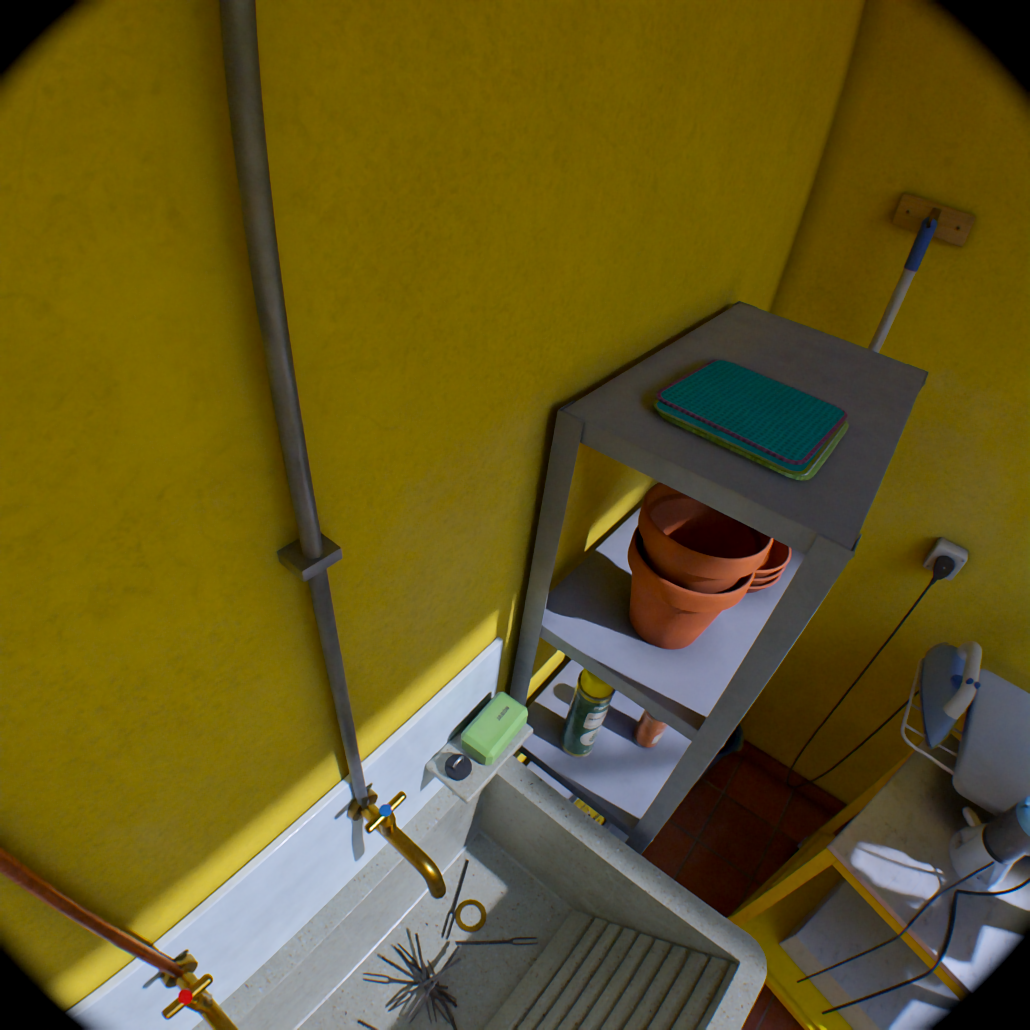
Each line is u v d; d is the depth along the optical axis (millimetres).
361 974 991
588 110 461
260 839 607
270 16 245
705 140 647
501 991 992
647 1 445
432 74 332
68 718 342
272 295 297
